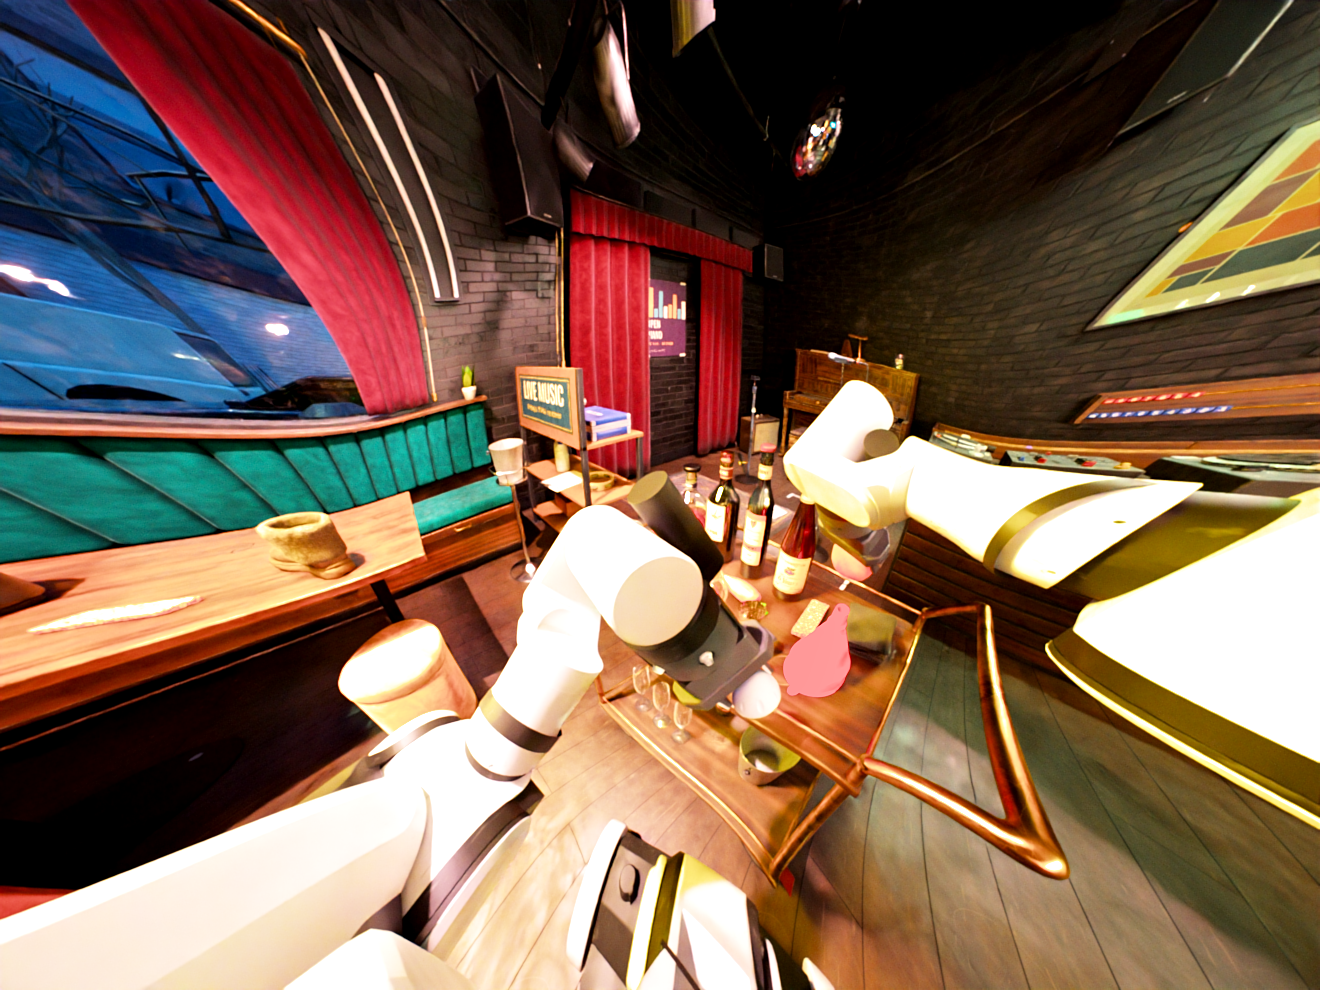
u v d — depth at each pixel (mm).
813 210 3100
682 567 213
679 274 3050
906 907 760
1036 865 261
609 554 217
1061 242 2196
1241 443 2058
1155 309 2081
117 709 1258
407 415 1828
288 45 1308
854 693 520
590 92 1953
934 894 781
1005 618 1336
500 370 2297
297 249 1353
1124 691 131
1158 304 2075
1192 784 1072
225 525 1470
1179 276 2035
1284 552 116
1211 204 1976
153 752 1117
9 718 1169
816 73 2316
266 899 129
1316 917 905
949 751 1026
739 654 323
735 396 4042
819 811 449
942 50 2359
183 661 1279
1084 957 772
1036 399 2396
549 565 271
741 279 3456
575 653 252
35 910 114
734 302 3504
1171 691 124
